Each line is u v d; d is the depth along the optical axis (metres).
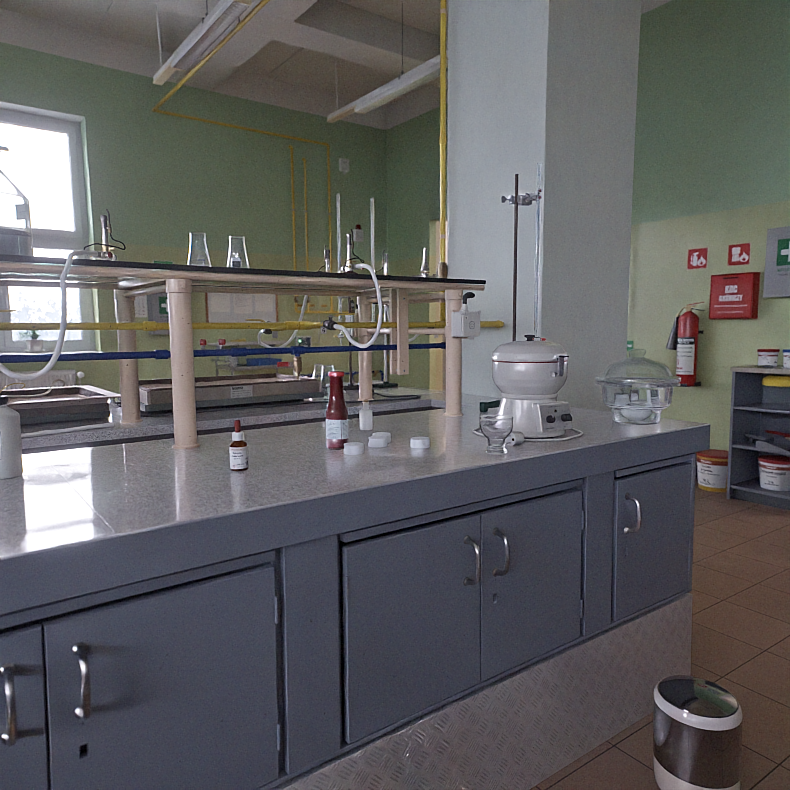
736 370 4.225
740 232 4.556
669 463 1.939
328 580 1.246
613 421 2.069
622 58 2.781
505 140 2.711
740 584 2.941
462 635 1.476
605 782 1.688
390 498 1.289
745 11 4.457
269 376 2.992
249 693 1.165
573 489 1.727
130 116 6.155
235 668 1.145
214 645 1.117
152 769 1.072
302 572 1.210
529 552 1.592
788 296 4.225
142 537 1.005
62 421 2.162
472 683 1.508
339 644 1.297
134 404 2.126
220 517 1.078
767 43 4.356
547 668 1.669
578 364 2.782
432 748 1.447
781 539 3.548
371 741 1.355
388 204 7.939
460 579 1.458
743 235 4.542
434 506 1.361
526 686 1.624
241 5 3.997
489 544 1.505
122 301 2.081
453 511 1.428
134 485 1.283
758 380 4.451
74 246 6.134
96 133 5.996
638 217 5.183
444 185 3.010
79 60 5.876
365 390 2.672
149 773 1.070
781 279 4.224
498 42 2.709
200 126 6.546
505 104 2.698
